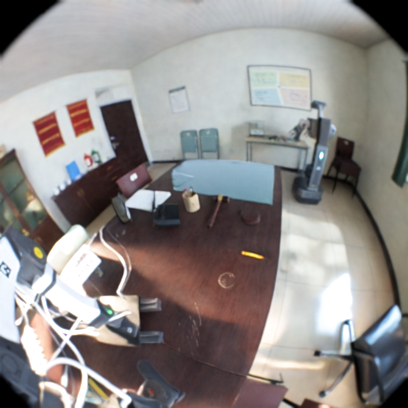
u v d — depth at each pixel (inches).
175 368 11.24
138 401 3.17
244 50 53.32
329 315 29.54
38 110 34.00
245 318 15.72
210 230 28.77
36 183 51.38
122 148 115.36
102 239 30.77
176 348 13.47
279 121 82.15
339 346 19.70
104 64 54.40
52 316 12.73
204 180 44.85
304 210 69.13
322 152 50.80
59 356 8.21
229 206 33.60
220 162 54.87
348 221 56.51
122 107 98.54
